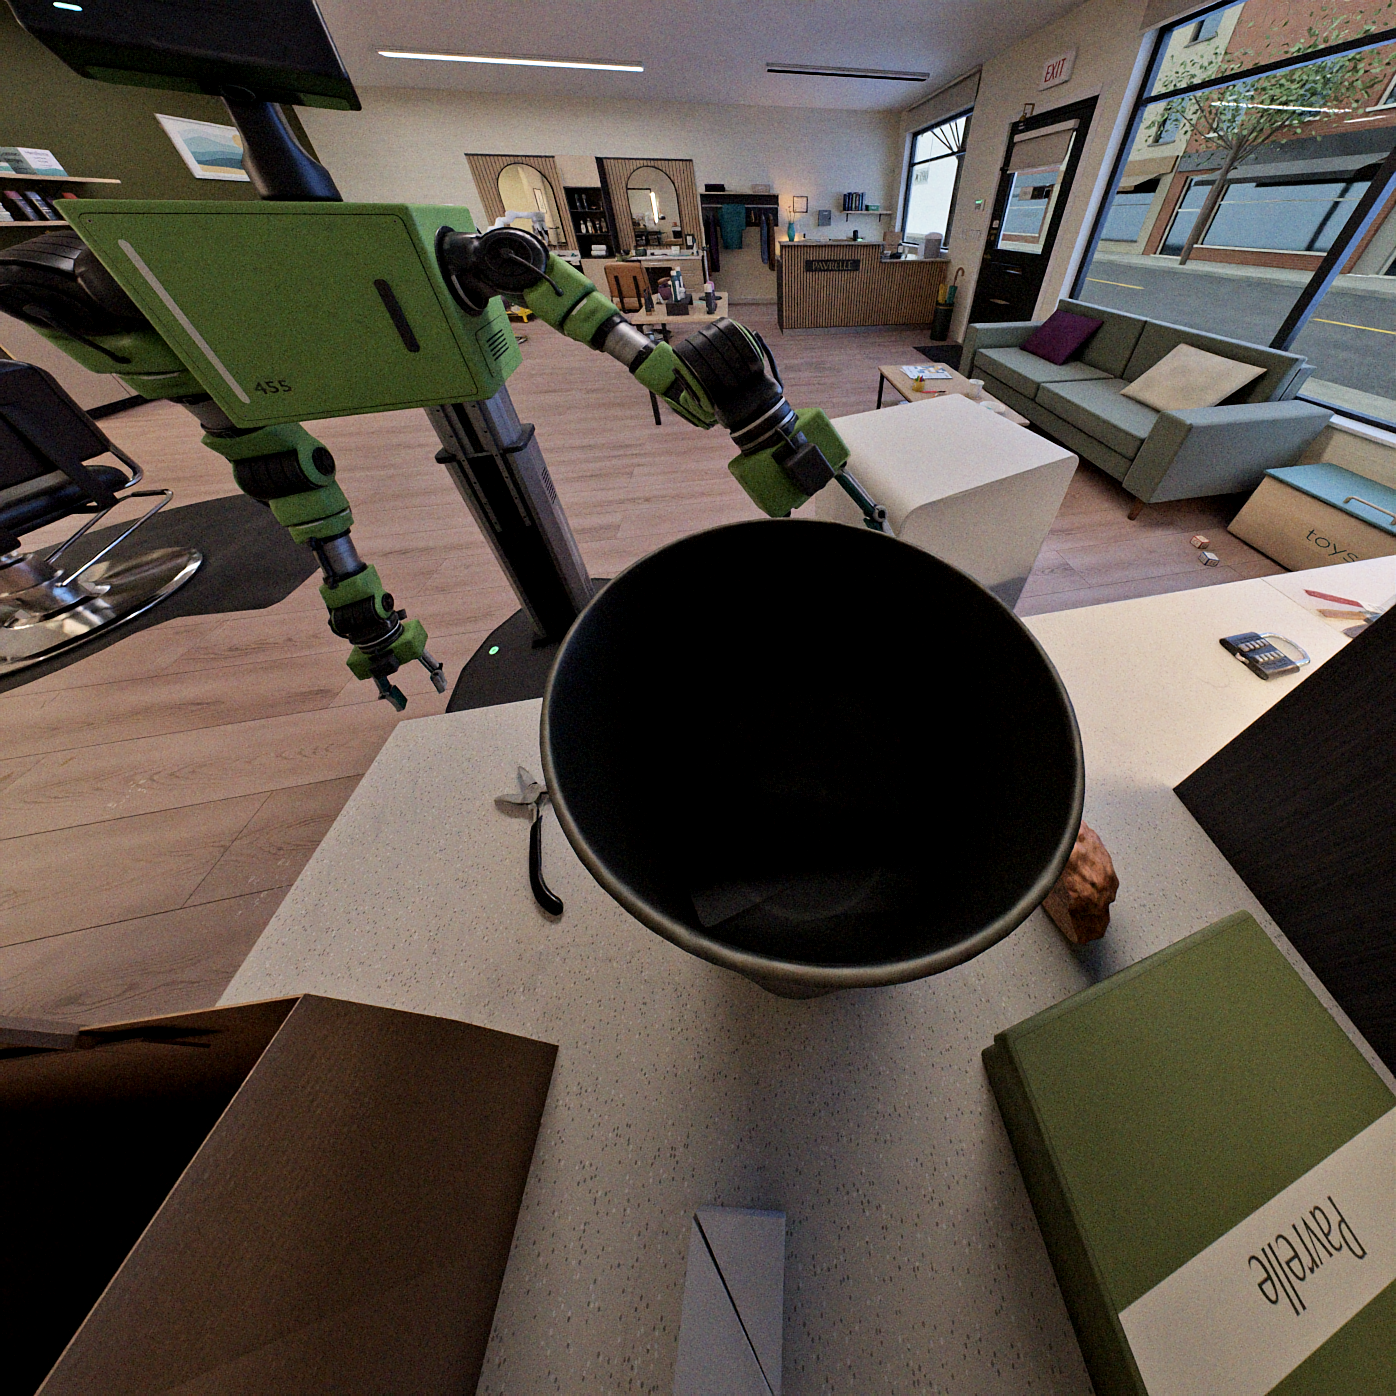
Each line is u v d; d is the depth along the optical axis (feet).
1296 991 0.761
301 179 1.517
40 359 8.333
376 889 1.044
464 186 17.123
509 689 3.235
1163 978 0.773
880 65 12.763
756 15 9.607
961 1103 0.796
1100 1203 0.597
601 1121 0.778
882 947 0.721
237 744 3.567
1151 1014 0.738
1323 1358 0.516
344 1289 0.449
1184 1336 0.526
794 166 18.823
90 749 3.529
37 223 8.903
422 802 1.198
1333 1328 0.530
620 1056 0.838
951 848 0.782
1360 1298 0.545
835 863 0.865
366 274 1.554
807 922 0.767
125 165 10.762
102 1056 0.415
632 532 5.968
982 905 0.514
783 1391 0.600
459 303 1.753
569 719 0.632
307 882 1.054
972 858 0.681
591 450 8.032
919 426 3.241
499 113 16.165
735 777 1.044
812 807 0.984
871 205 19.713
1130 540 5.872
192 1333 0.336
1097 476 7.315
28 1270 0.600
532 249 1.784
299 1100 0.405
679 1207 0.711
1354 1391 0.502
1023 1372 0.611
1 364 3.733
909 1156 0.751
